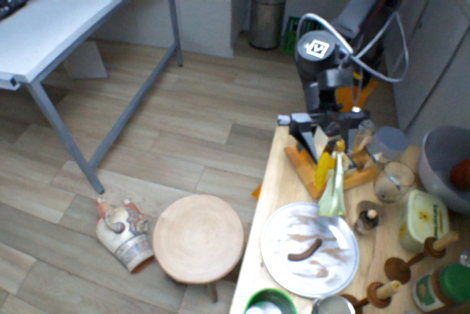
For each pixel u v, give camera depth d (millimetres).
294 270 544
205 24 2059
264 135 1782
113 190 1523
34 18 1127
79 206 1459
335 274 531
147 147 1714
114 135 1502
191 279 818
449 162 689
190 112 1909
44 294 1174
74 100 1988
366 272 544
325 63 465
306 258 553
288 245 576
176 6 2007
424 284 475
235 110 1924
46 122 1849
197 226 924
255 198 1493
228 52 2271
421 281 490
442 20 1438
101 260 1283
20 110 1929
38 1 1247
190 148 1711
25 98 2012
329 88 457
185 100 1986
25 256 1278
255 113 1907
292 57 2332
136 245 1186
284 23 2460
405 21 2021
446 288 422
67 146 1182
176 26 1968
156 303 1173
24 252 1291
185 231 913
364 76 889
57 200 1478
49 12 1157
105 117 1877
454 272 435
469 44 1174
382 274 540
